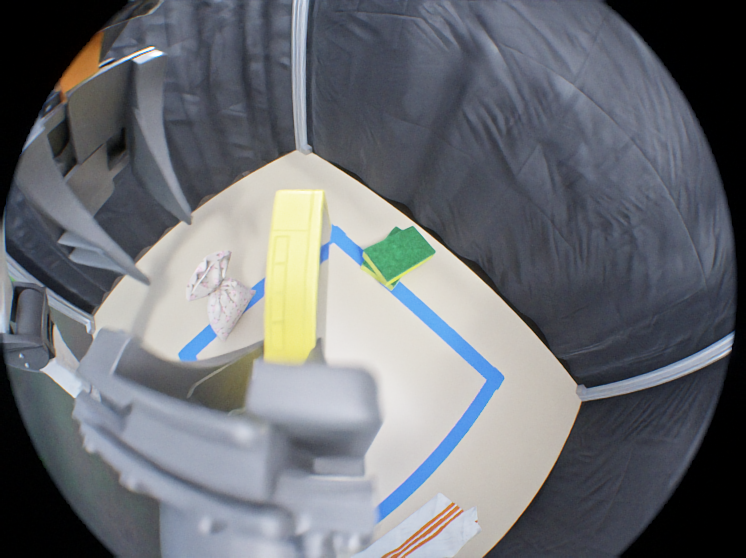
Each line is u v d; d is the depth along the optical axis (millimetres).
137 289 412
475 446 372
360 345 447
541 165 280
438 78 294
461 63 240
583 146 196
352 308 478
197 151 426
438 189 485
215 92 338
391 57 297
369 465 344
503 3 89
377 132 478
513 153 299
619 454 165
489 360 461
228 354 88
